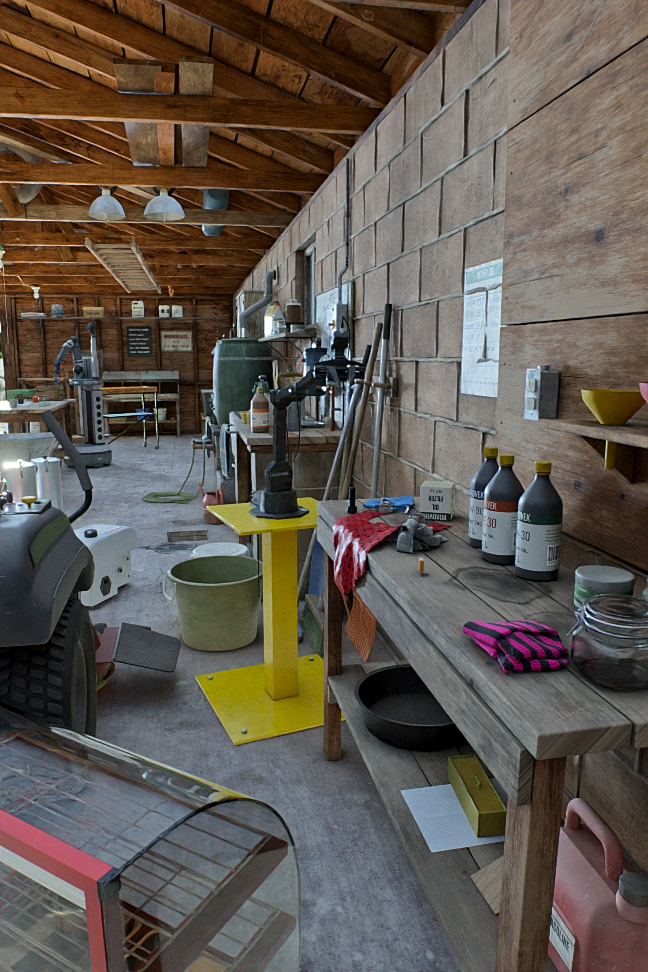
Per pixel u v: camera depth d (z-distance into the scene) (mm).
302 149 4256
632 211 1234
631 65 1212
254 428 3708
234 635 3040
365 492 3411
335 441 3575
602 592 1156
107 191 4167
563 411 1497
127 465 8303
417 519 1829
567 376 1475
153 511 5816
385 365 2884
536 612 1203
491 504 1469
